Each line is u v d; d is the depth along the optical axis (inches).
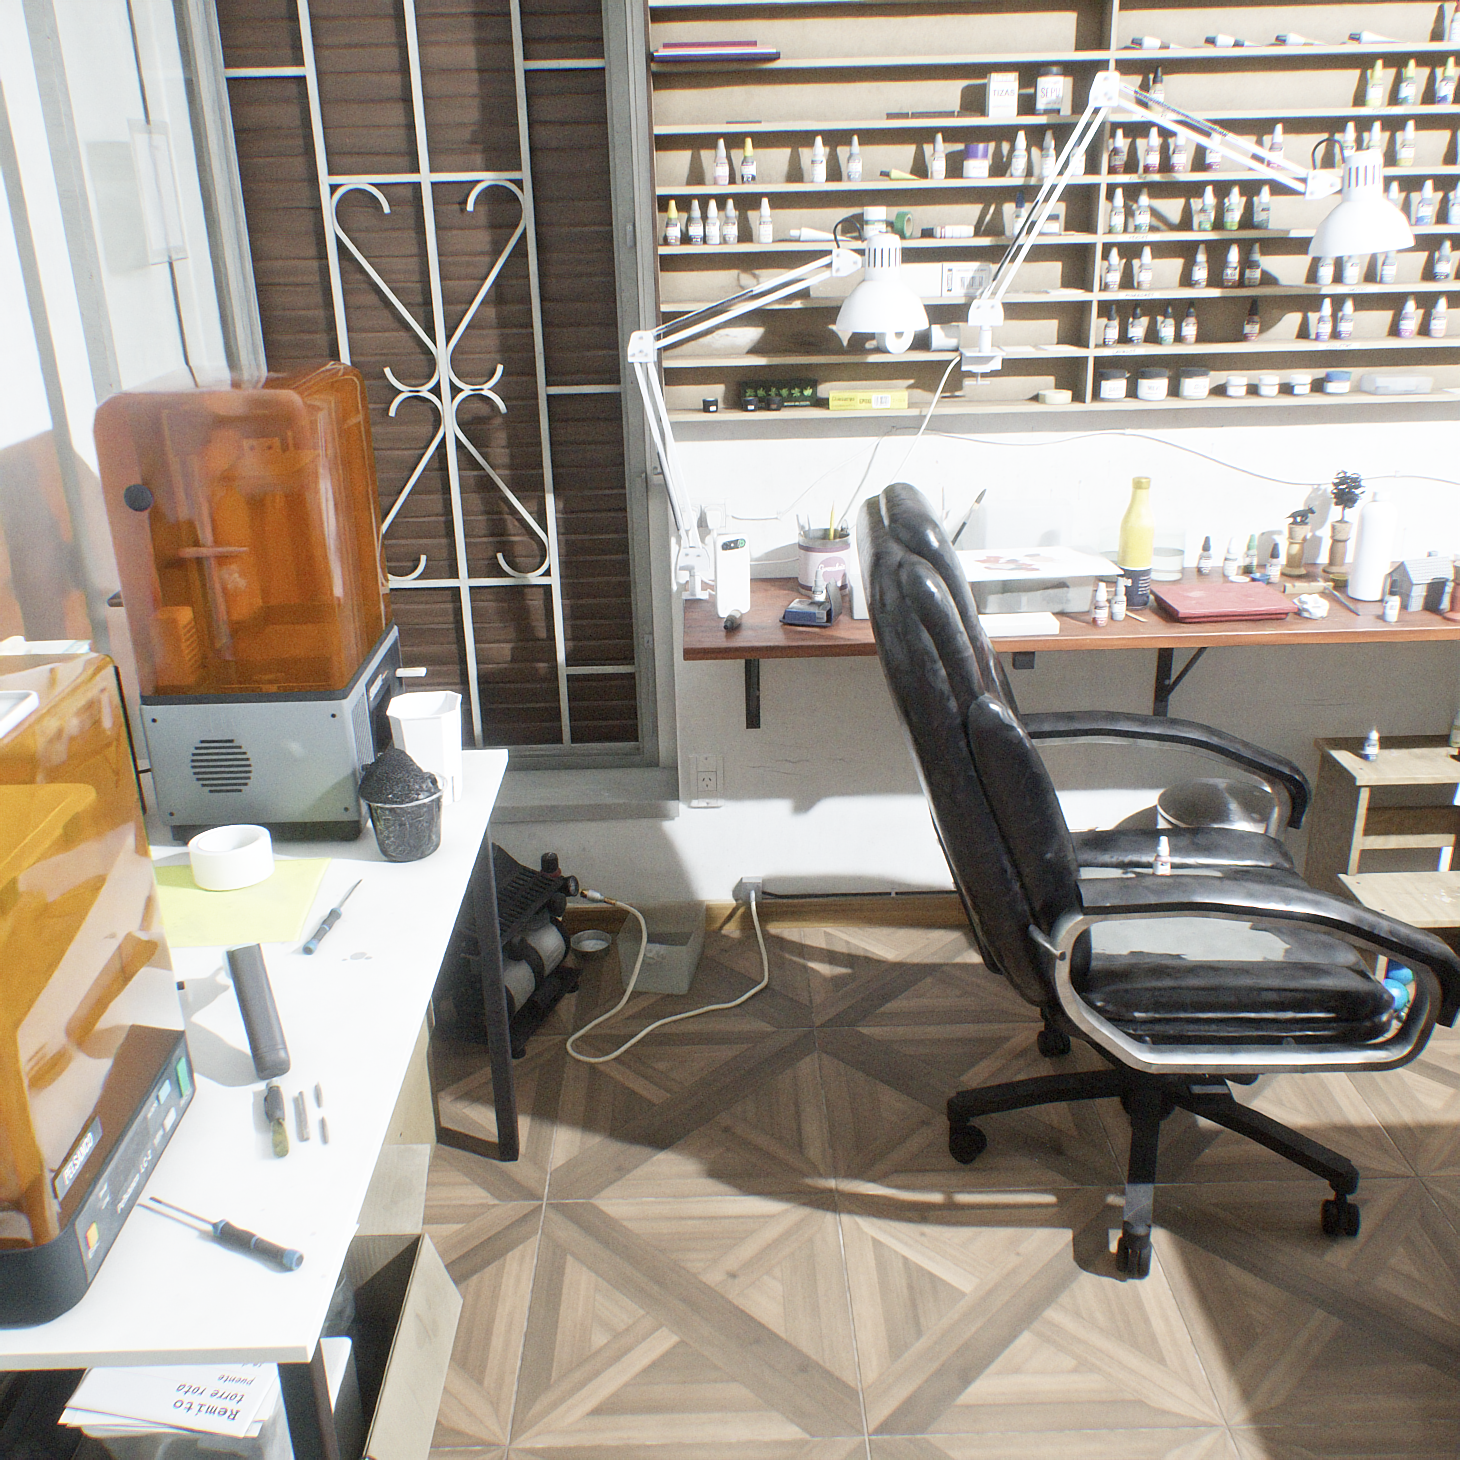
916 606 71.53
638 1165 94.53
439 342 112.92
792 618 99.61
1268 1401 75.47
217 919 68.86
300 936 67.28
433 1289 74.40
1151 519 99.00
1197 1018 78.80
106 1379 61.62
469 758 87.06
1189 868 93.63
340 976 63.84
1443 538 111.29
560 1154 95.78
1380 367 106.14
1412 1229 87.15
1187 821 108.50
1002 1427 74.34
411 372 114.62
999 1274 84.50
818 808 119.40
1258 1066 77.01
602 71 106.55
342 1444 69.72
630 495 116.75
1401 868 122.12
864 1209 90.02
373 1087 56.05
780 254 102.68
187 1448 66.37
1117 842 95.19
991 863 75.73
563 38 105.80
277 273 111.68
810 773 118.19
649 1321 81.77
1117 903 73.21
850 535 105.83
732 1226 88.89
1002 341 105.14
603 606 122.10
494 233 110.74
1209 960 81.43
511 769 125.04
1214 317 104.66
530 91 107.01
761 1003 112.34
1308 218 102.16
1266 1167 92.79
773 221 101.84
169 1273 46.82
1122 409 104.18
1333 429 108.02
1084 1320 81.01
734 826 119.94
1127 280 103.62
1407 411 107.58
